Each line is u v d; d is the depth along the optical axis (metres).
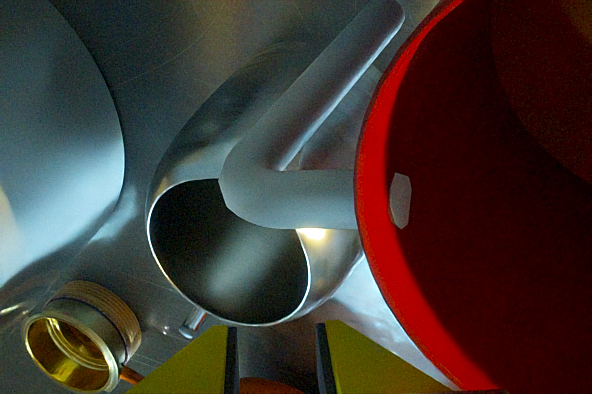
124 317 0.451
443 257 0.191
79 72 0.385
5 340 0.516
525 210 0.218
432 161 0.194
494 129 0.223
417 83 0.177
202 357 0.184
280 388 0.410
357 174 0.160
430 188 0.192
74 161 0.415
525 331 0.194
